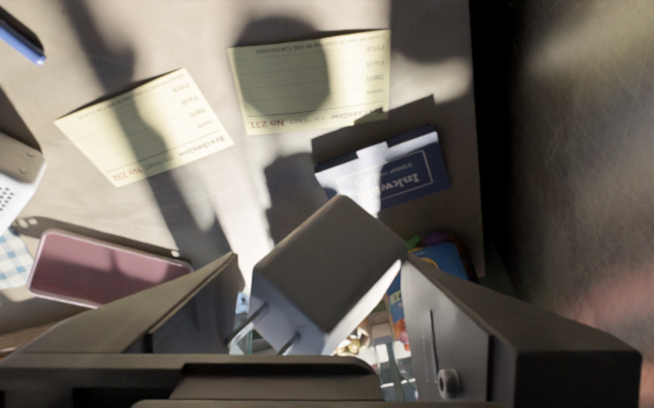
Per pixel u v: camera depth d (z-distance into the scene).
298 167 0.462
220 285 0.128
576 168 0.305
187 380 0.068
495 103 0.455
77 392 0.071
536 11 0.303
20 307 0.591
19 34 0.342
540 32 0.305
